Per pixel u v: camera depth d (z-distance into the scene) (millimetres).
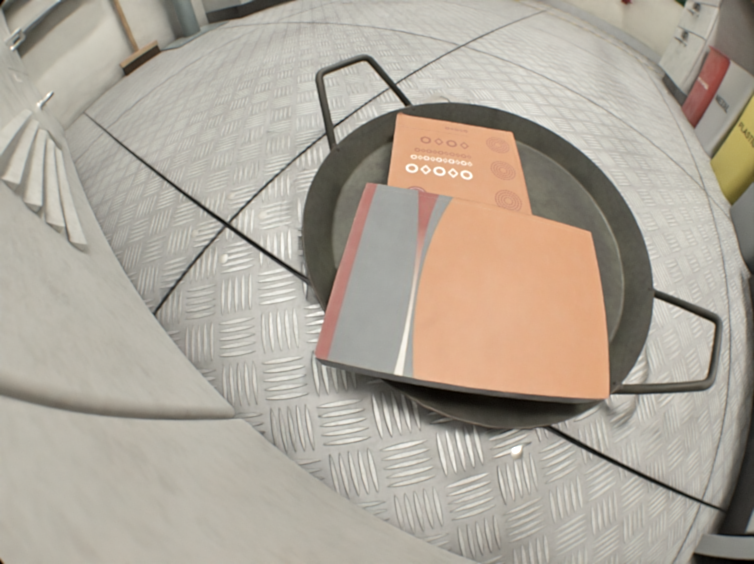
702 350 210
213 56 569
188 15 681
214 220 287
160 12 629
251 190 305
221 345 228
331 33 566
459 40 545
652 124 454
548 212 289
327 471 186
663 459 163
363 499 177
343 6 757
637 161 360
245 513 56
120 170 353
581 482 171
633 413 192
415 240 200
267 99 401
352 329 171
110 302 102
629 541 128
